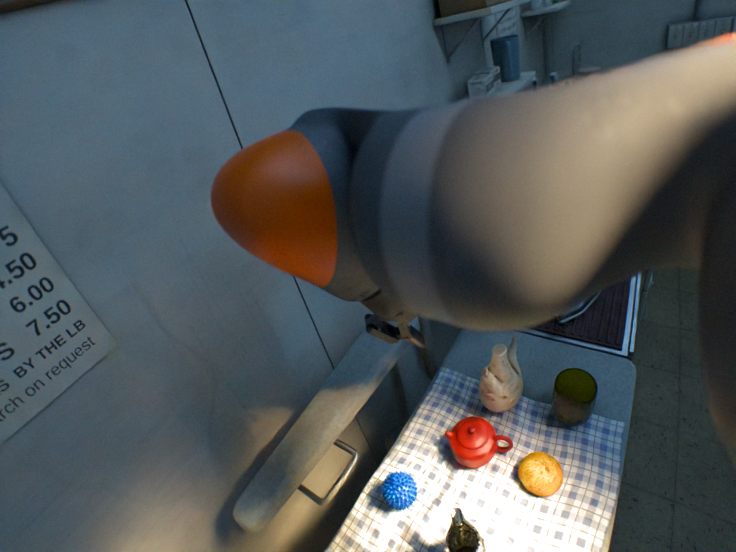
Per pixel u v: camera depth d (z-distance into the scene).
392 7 0.861
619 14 1.787
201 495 0.623
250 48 0.577
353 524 0.601
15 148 0.353
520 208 0.156
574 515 0.509
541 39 2.069
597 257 0.163
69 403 0.434
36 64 0.354
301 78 0.677
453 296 0.187
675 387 1.436
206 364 0.606
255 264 0.664
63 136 0.390
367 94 0.838
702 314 0.120
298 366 0.790
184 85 0.502
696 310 1.698
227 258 0.614
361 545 0.569
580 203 0.150
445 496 0.599
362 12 0.779
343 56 0.755
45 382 0.406
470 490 0.594
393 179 0.195
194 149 0.534
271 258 0.340
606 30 1.870
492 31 1.406
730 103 0.119
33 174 0.372
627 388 0.643
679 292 1.824
